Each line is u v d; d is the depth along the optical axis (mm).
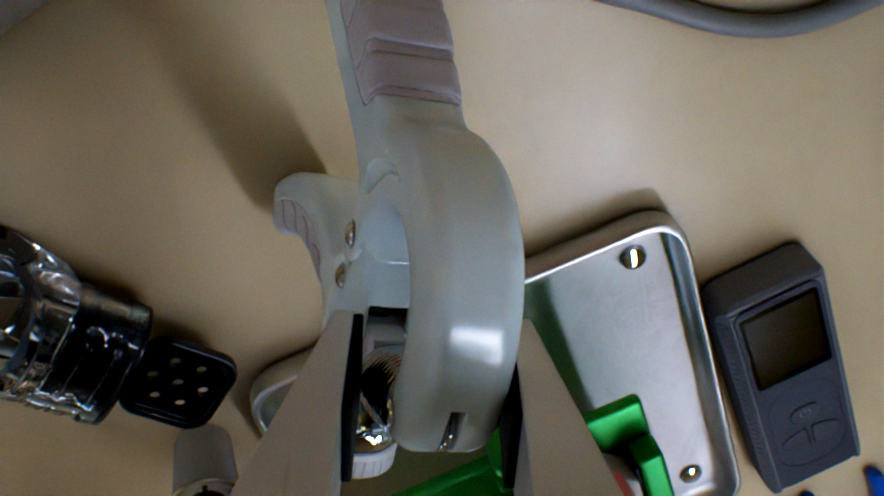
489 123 339
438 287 180
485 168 194
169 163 320
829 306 401
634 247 379
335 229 254
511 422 187
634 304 397
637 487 360
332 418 181
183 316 353
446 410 186
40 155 308
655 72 344
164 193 325
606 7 326
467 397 186
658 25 334
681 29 337
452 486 356
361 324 209
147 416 352
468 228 184
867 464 497
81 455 376
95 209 322
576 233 374
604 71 339
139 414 351
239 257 345
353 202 270
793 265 390
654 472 360
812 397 424
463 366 183
